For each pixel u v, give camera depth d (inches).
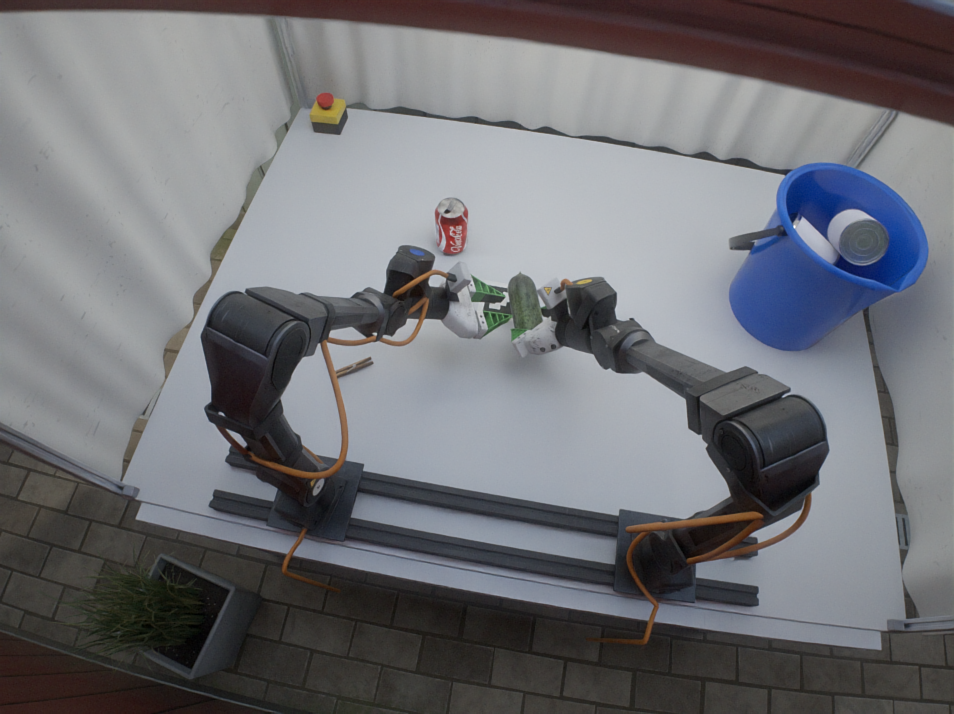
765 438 17.68
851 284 31.81
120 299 33.57
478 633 60.00
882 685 57.48
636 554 32.05
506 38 3.47
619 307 41.86
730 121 46.46
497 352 39.80
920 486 33.82
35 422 27.27
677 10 3.24
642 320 41.38
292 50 46.02
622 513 33.31
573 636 60.00
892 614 31.92
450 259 43.50
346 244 43.96
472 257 43.65
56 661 48.60
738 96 44.32
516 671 58.25
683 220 46.14
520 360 39.56
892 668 58.29
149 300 35.86
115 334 32.52
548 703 56.86
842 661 58.80
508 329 40.70
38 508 64.42
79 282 29.58
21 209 24.84
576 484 35.53
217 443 36.12
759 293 37.96
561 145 49.89
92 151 28.52
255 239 44.04
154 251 35.71
